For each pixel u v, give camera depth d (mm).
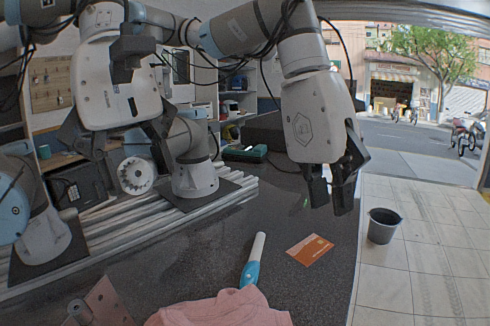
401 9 2095
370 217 1609
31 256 229
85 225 393
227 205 547
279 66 3246
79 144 169
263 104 3573
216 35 262
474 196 2106
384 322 913
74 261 273
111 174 186
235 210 524
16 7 108
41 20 154
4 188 137
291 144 284
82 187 1189
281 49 242
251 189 632
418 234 1625
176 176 511
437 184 2580
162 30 355
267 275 327
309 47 223
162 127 244
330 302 266
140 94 216
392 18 2203
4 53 698
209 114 2320
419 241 1533
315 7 2621
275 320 236
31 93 959
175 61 2168
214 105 2474
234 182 609
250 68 3080
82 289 255
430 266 1234
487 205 1835
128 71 194
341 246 384
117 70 182
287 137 290
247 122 1040
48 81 1043
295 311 258
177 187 508
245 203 557
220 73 2511
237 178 674
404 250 1466
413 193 2390
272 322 232
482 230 1440
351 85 280
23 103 775
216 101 2445
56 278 255
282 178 708
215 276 324
